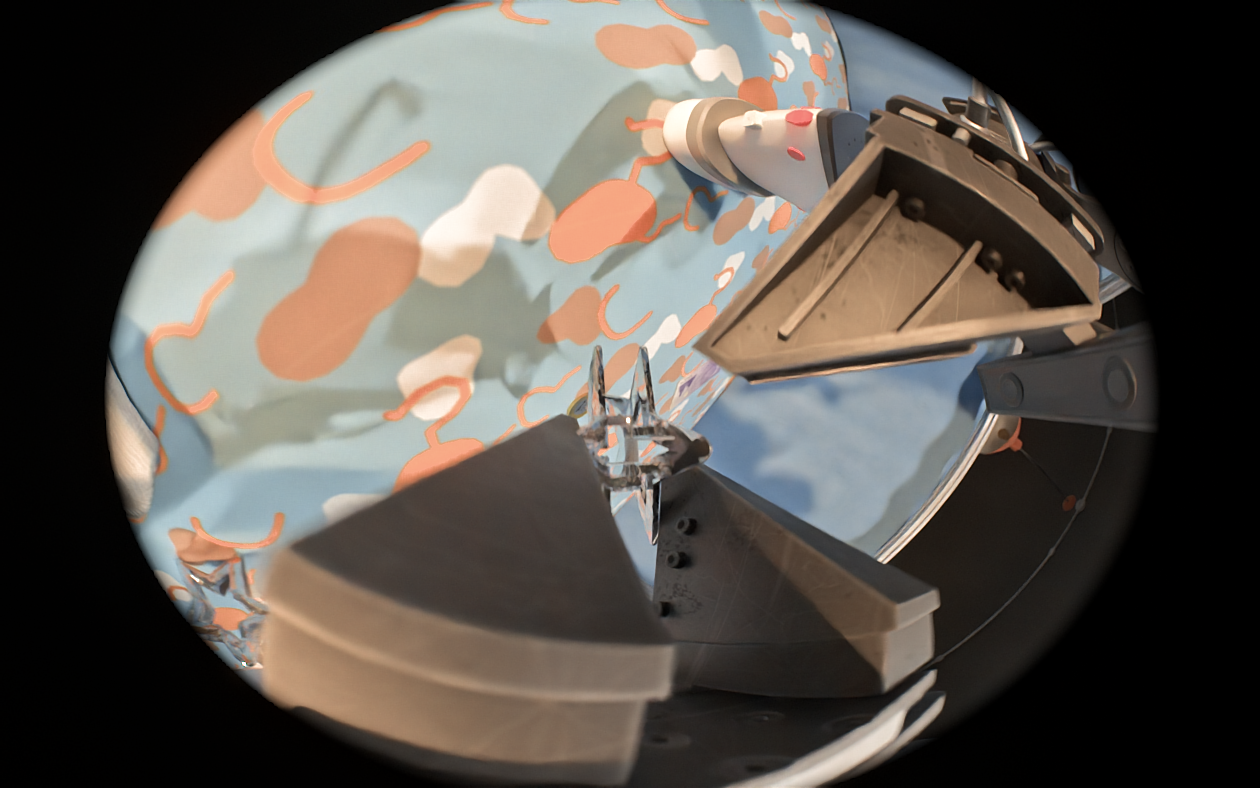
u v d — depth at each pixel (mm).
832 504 559
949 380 489
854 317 54
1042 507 594
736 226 230
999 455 1297
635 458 91
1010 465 1109
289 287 52
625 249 160
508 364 157
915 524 443
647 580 684
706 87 84
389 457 128
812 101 136
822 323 57
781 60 69
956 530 1286
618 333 217
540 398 199
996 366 77
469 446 174
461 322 118
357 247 63
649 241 169
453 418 150
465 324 120
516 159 78
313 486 93
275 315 53
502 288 122
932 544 1431
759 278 55
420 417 131
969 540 1077
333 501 107
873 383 561
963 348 73
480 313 123
